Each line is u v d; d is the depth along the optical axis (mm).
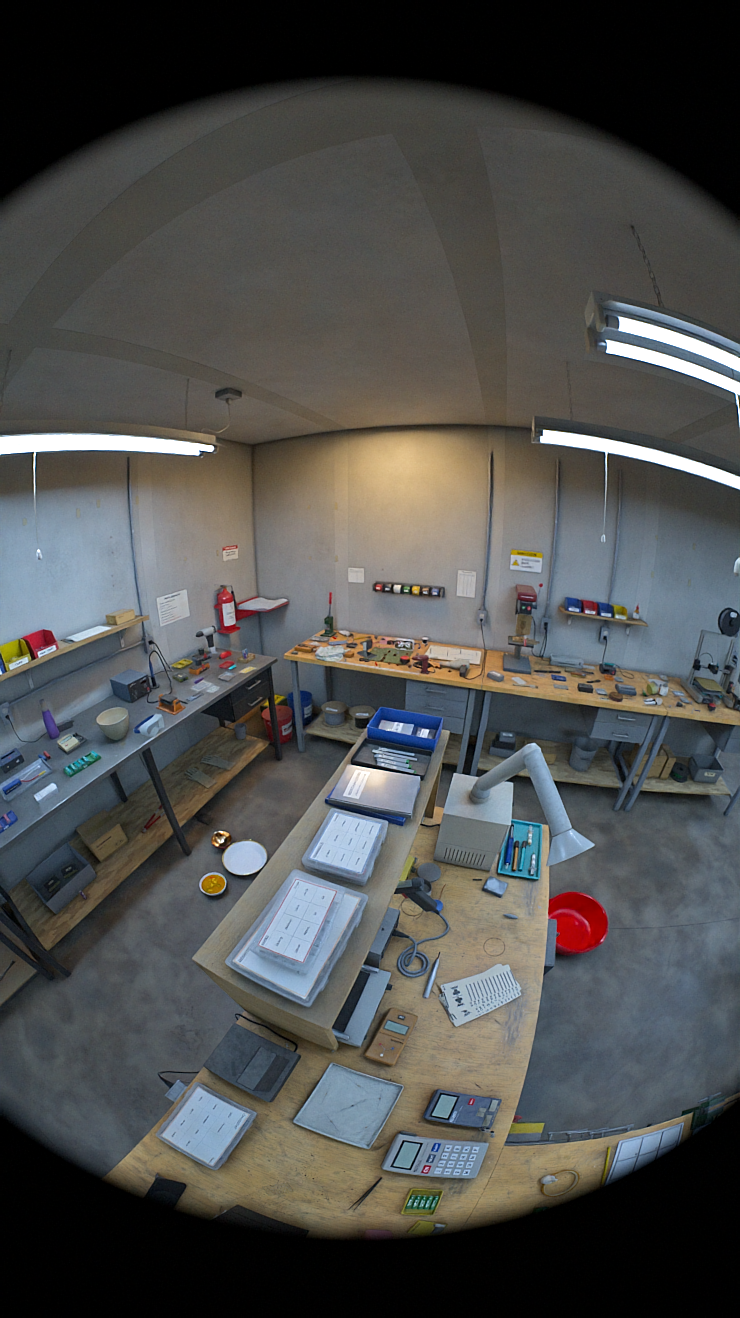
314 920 462
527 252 403
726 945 778
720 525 1631
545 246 359
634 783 2094
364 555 2847
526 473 2166
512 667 2324
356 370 1349
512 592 2512
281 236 414
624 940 1148
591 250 309
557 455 2027
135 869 1686
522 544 2363
